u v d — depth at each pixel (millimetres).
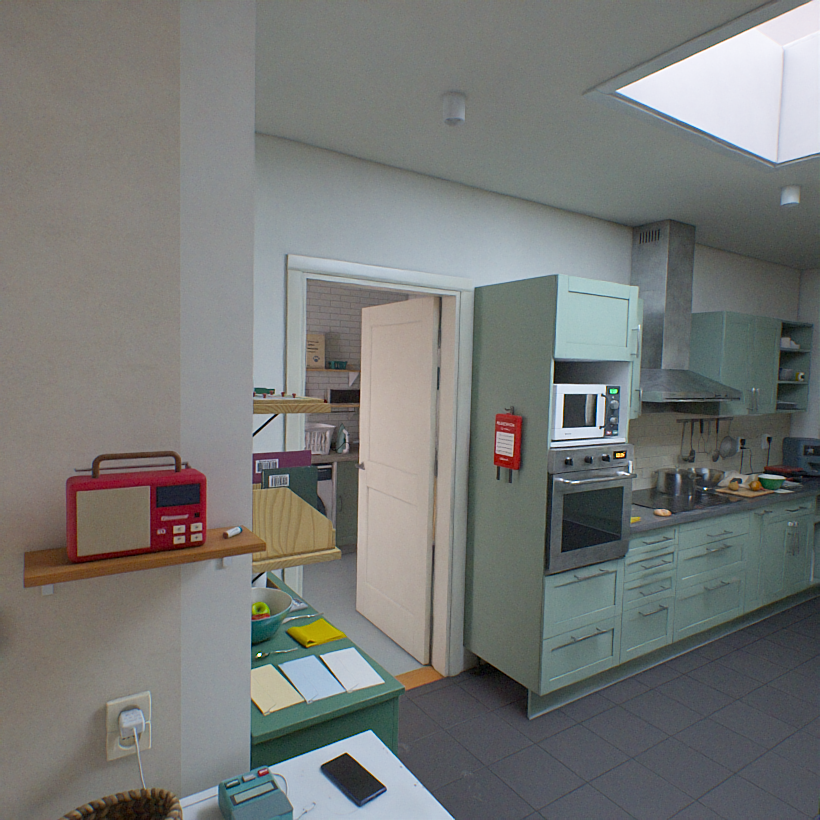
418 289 2970
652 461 4164
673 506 3559
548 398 2732
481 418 3138
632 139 2441
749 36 2464
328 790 1221
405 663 3388
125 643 1156
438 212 3005
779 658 3565
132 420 1134
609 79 1952
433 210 2987
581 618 2933
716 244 4313
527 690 2949
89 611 1116
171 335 1163
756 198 3194
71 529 987
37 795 1090
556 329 2688
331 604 4210
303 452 1488
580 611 2937
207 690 1253
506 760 2562
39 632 1073
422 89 2054
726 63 2385
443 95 2095
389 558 3712
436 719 2850
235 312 1229
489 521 3096
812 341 5133
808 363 4777
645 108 2148
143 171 1114
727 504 3684
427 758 2562
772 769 2547
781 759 2616
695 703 3048
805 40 2574
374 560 3888
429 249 2990
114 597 1139
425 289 2995
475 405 3178
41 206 1029
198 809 1160
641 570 3199
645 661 3379
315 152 2615
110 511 1014
